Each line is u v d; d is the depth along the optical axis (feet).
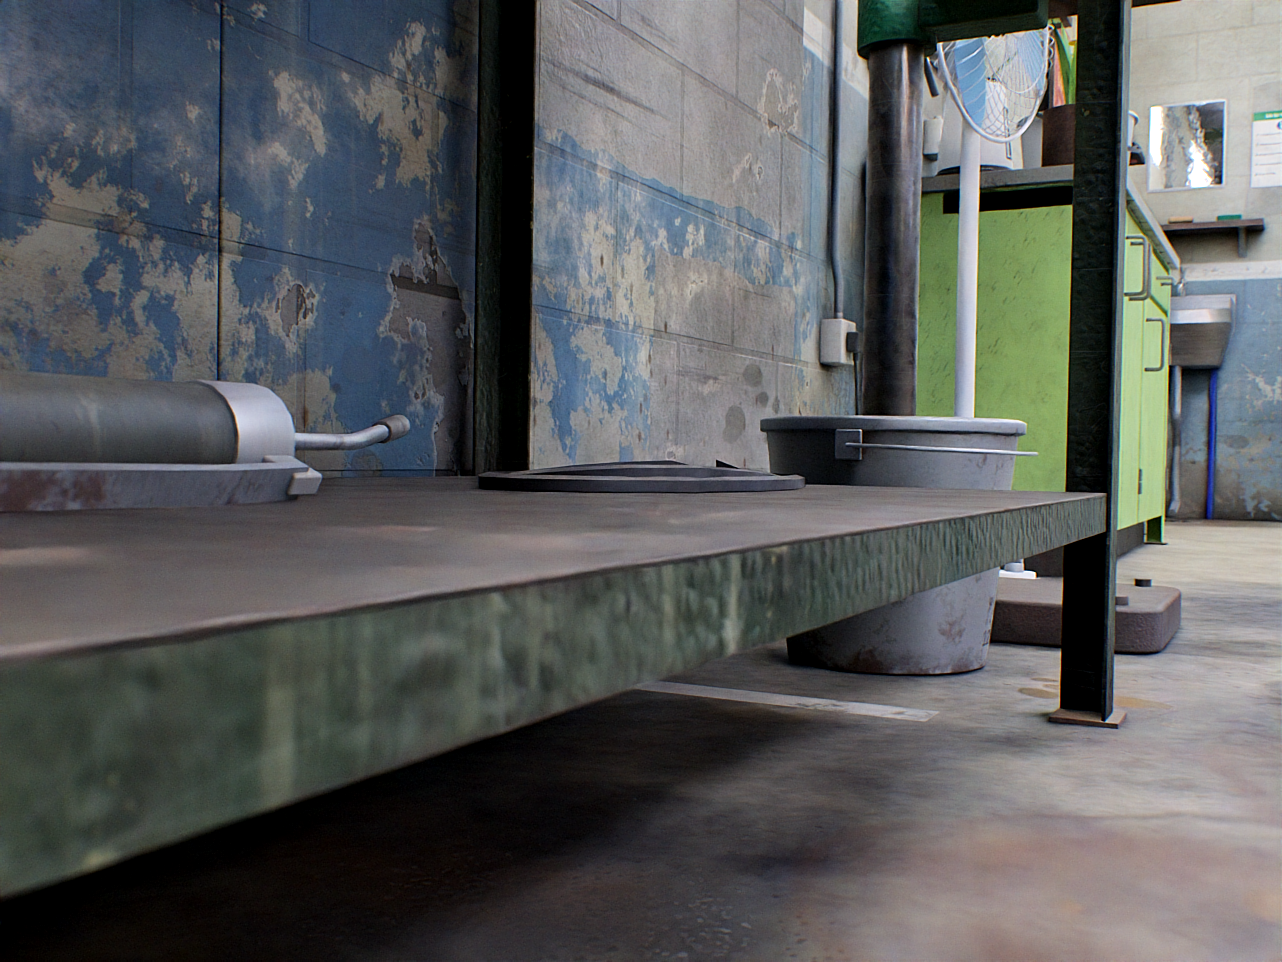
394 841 2.419
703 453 6.519
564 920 2.026
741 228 6.877
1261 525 15.700
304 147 3.881
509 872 2.252
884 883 2.229
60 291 3.136
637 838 2.464
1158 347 10.946
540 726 3.456
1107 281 3.679
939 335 8.502
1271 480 16.837
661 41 5.978
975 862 2.354
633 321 5.804
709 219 6.508
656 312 6.007
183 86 3.459
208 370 3.565
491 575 0.908
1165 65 17.361
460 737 0.836
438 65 4.463
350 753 0.739
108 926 1.966
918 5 5.694
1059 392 8.154
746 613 1.263
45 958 1.840
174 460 1.906
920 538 1.833
